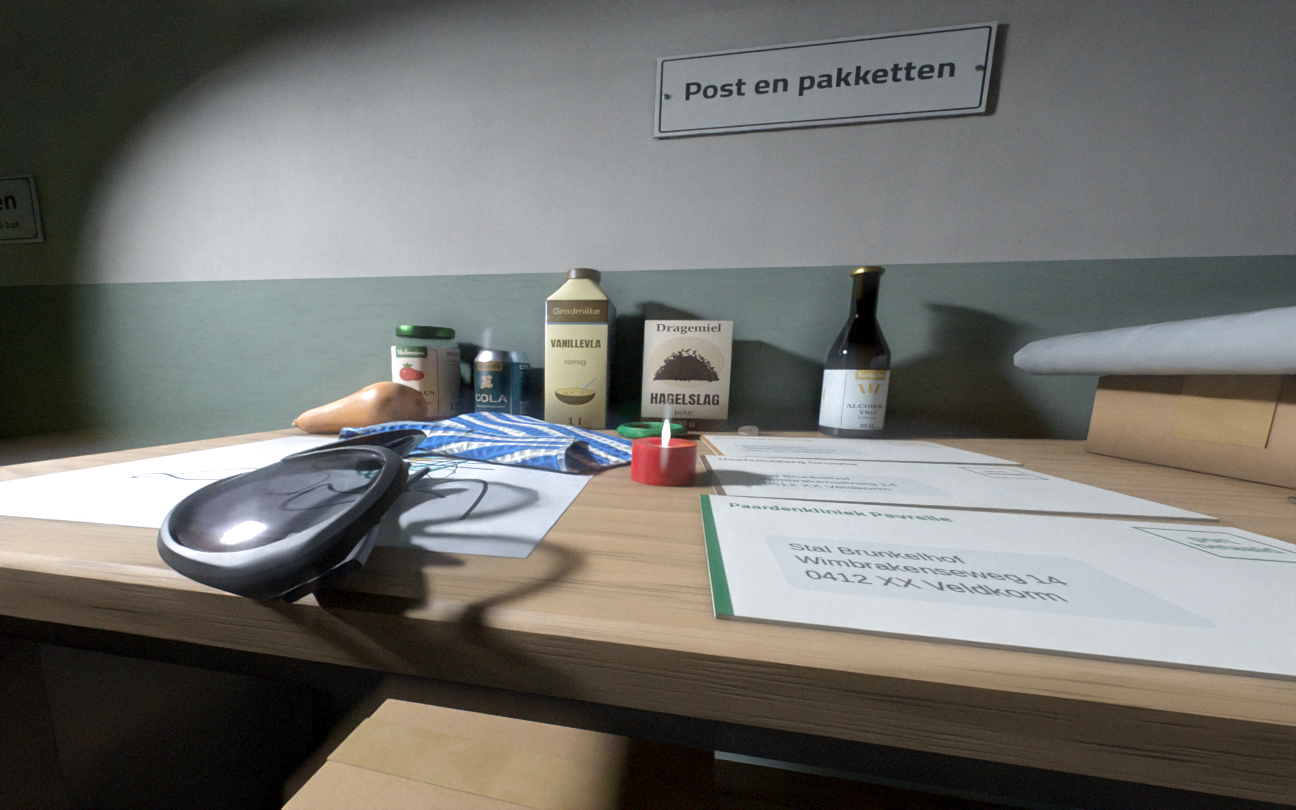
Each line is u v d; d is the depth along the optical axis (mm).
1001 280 456
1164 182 422
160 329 650
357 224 572
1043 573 132
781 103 465
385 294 579
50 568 132
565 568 133
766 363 508
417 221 558
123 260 644
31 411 717
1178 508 204
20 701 225
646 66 486
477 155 533
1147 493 237
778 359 505
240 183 594
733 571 130
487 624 107
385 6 527
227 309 625
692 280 509
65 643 170
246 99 575
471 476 248
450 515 180
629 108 496
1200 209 420
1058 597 117
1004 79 432
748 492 219
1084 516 194
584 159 512
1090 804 112
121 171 624
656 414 474
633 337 530
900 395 488
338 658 116
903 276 471
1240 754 82
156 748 430
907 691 91
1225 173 413
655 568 134
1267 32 394
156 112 601
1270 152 405
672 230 506
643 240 513
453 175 541
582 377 464
